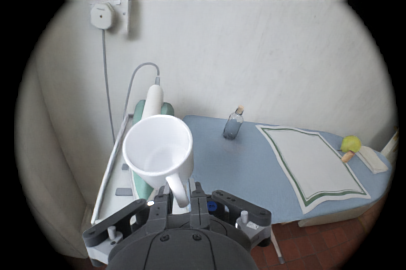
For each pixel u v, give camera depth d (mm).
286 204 344
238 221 119
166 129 233
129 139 196
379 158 634
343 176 467
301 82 549
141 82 471
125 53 413
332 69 530
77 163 640
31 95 380
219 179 355
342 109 664
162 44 414
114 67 431
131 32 383
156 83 405
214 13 384
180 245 56
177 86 496
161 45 415
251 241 100
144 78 465
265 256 1037
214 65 471
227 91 532
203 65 467
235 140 474
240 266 53
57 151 550
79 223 743
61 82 426
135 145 213
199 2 364
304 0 381
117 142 379
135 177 291
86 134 556
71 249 659
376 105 683
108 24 316
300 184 399
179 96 519
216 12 383
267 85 539
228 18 396
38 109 422
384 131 845
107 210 273
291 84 549
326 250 1135
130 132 195
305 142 563
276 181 390
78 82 437
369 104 671
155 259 50
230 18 396
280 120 651
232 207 130
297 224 1278
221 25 405
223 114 590
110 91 472
